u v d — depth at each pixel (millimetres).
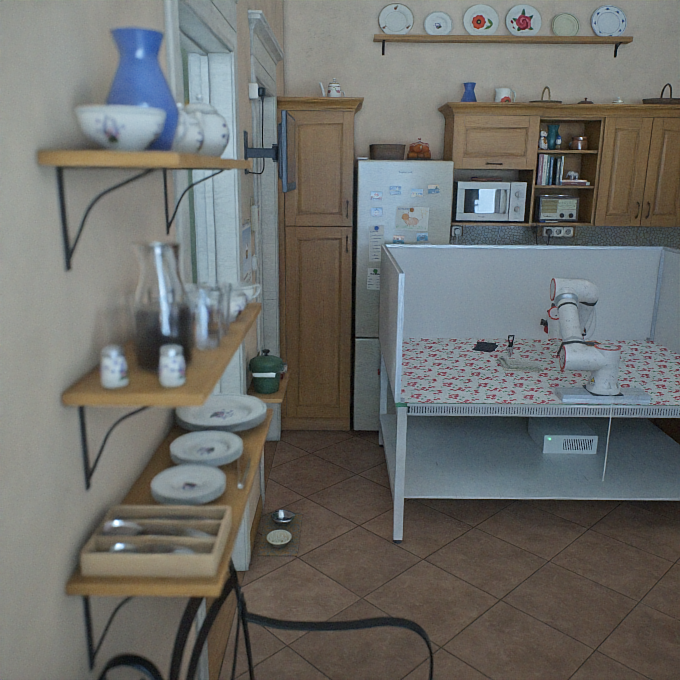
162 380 1046
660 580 2976
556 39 4425
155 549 1081
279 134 2673
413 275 4142
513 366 3544
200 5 1906
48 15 961
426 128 4670
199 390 1034
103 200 1186
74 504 1074
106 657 1231
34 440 931
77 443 1082
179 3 1736
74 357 1066
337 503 3627
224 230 2625
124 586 1038
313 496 3702
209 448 1496
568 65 4563
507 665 2451
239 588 1610
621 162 4383
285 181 2659
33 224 921
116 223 1255
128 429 1340
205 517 1189
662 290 4126
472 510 3569
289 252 4291
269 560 3091
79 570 1075
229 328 1442
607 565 3084
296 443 4419
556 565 3079
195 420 1617
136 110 932
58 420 1009
